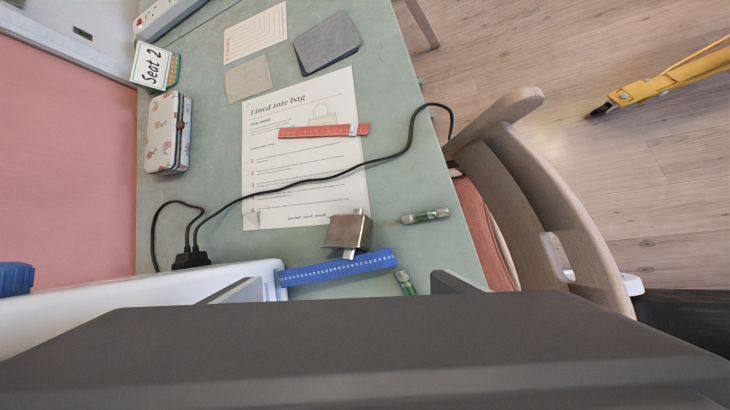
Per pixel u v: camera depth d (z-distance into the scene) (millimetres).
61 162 464
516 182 295
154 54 528
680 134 764
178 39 557
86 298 173
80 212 466
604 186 813
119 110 578
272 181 385
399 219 301
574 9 930
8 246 382
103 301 179
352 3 383
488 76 1008
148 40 588
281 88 411
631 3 865
